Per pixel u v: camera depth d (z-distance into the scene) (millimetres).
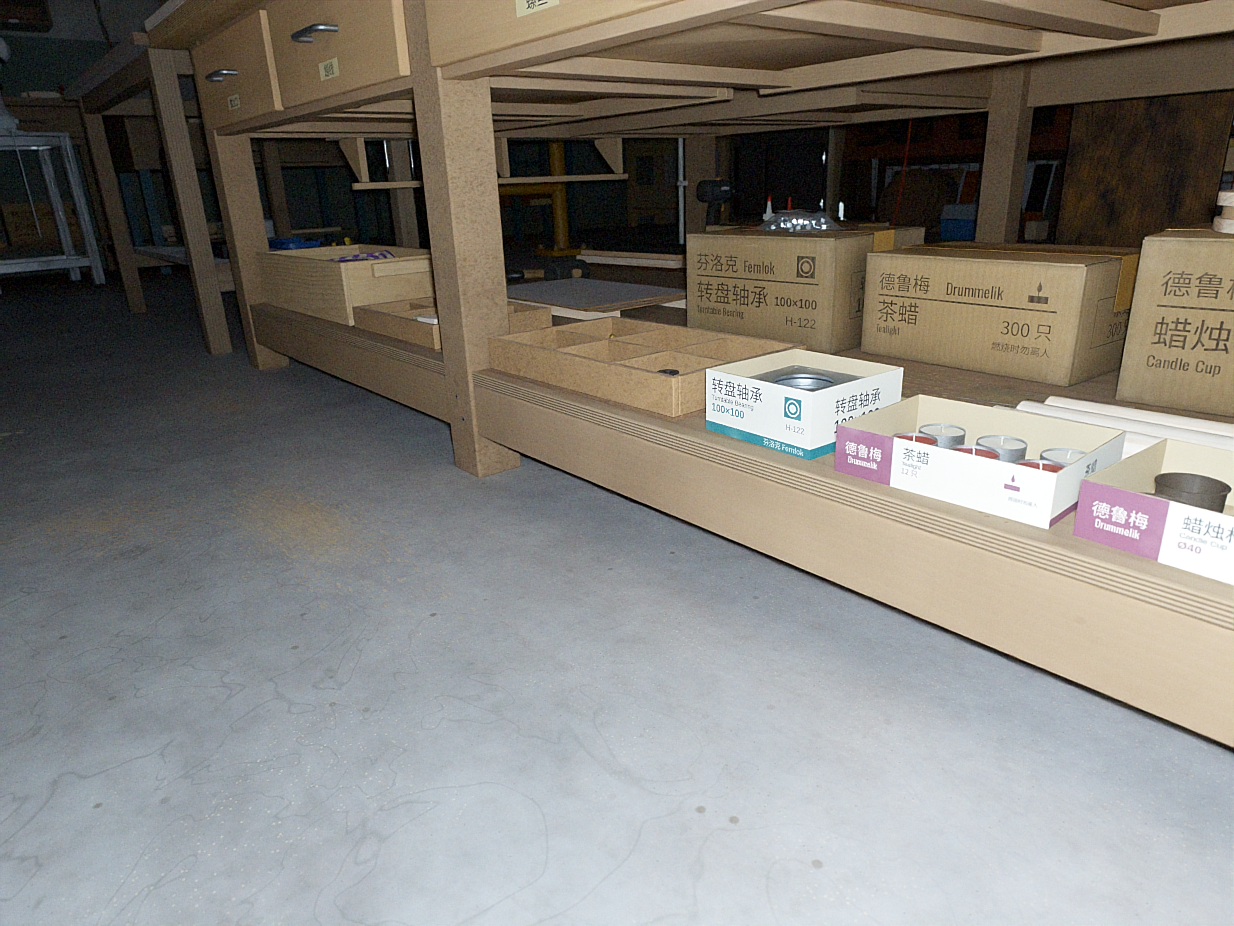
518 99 1436
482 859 476
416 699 627
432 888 458
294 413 1456
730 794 518
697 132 2392
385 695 634
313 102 1229
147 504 1050
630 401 833
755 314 1123
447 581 813
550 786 531
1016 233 1879
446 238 1001
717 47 945
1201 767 525
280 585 819
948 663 646
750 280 1116
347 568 850
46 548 929
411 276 1484
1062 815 491
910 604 597
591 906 442
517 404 972
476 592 789
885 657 657
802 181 3776
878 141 4838
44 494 1101
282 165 4462
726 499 725
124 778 554
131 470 1184
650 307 1502
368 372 1320
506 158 2153
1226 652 442
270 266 1677
